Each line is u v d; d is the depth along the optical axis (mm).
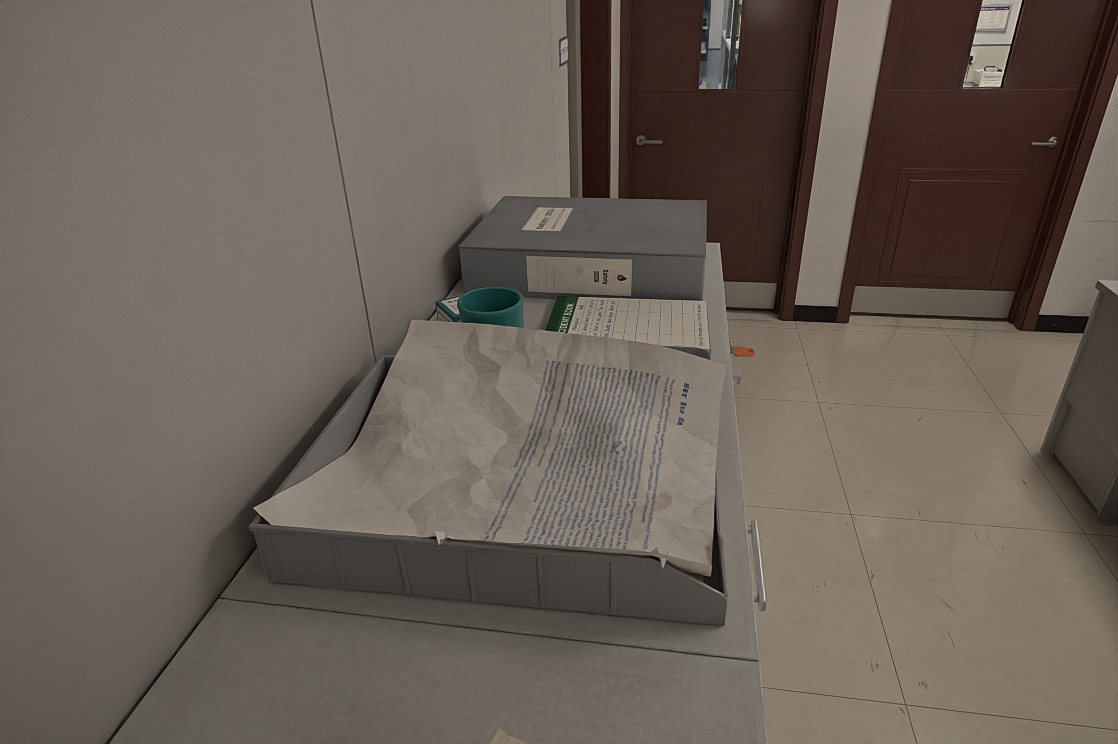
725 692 457
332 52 681
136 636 466
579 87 2085
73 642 416
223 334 539
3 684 372
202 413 520
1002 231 3780
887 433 3089
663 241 1001
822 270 3938
